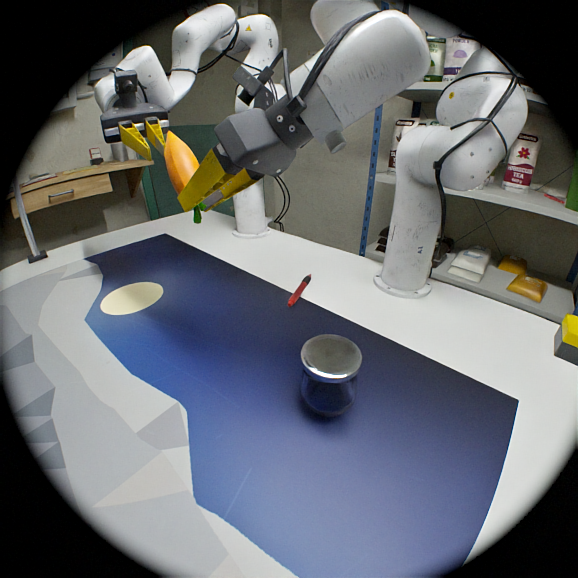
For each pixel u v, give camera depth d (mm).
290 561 197
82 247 793
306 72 225
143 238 846
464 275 1182
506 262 1241
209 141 2785
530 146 944
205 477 256
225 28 539
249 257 717
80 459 257
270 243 805
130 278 611
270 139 253
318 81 223
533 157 952
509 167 1028
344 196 1887
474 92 357
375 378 370
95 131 1149
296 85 230
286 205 2294
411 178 464
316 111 237
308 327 464
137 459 266
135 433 292
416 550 200
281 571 190
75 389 338
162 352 408
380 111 1085
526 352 411
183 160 316
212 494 243
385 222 1762
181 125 2502
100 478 244
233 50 664
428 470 262
